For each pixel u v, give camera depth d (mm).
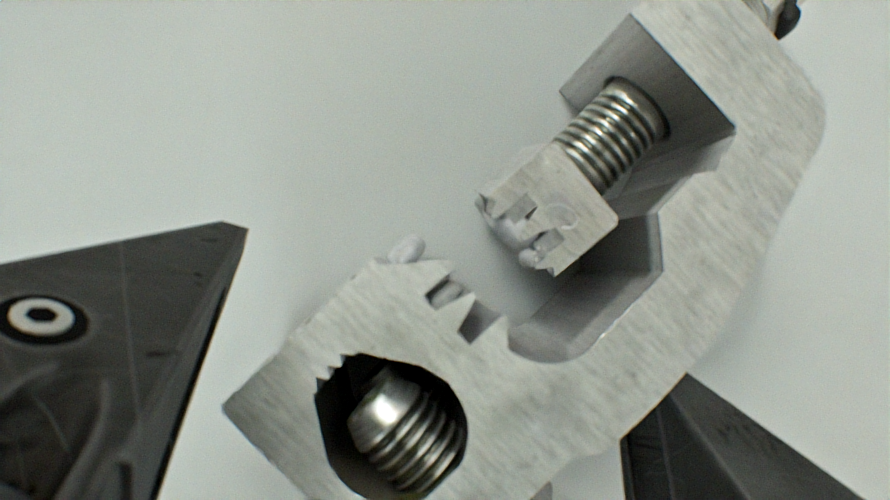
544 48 121
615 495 120
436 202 119
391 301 78
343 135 119
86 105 116
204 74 117
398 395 82
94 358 51
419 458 80
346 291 78
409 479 81
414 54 120
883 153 125
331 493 77
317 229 118
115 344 54
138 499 52
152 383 51
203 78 117
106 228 116
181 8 117
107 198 116
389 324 78
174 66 117
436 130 120
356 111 119
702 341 80
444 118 120
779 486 72
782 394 122
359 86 119
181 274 70
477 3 121
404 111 119
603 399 79
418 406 83
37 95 115
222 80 118
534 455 79
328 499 77
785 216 123
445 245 119
